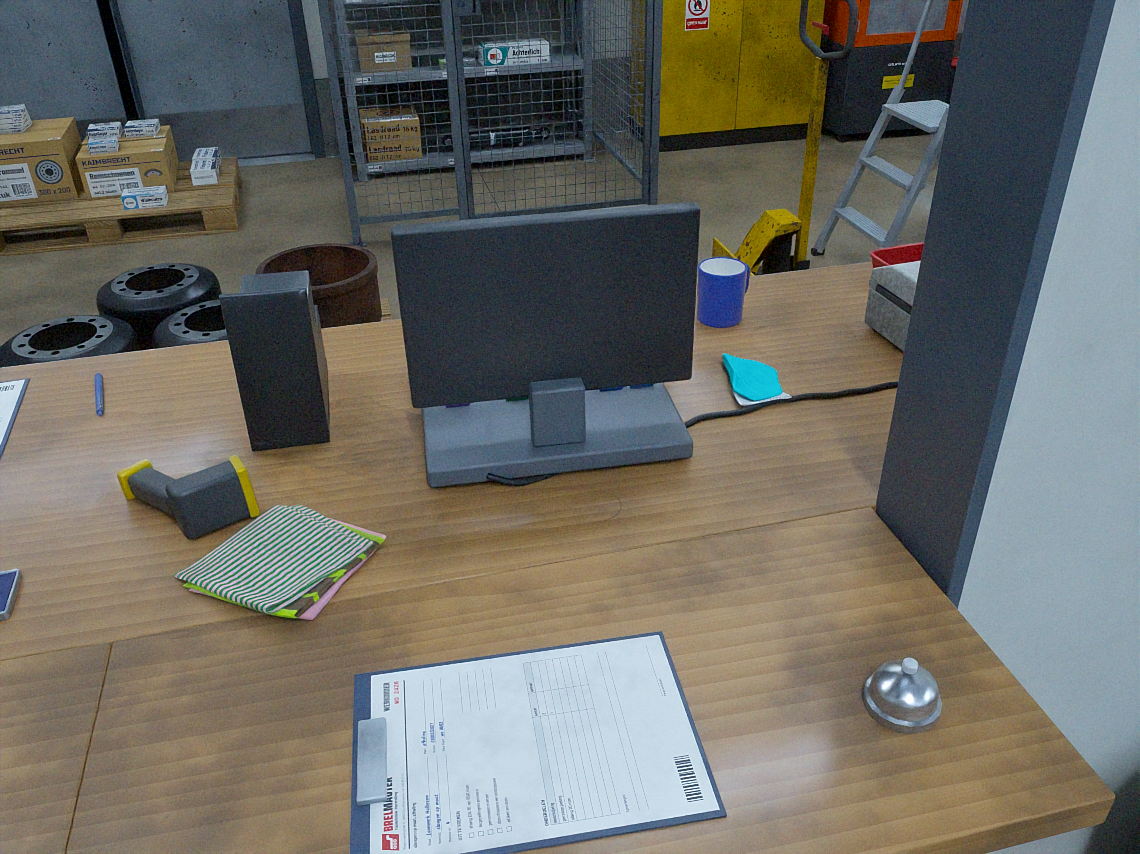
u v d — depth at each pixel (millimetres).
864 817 822
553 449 1247
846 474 1250
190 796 852
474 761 874
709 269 1634
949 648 986
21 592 1085
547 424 1235
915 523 1111
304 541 1132
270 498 1228
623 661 974
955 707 921
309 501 1221
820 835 808
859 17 5406
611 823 817
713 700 934
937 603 1042
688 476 1252
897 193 5001
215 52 5396
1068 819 835
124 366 1538
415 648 1000
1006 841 829
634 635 1006
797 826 815
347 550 1114
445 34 4130
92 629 1032
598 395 1362
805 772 861
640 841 806
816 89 3216
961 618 1022
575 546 1136
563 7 5624
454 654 992
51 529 1182
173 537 1164
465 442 1265
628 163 5093
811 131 3291
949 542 1048
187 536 1149
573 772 862
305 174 5460
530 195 5081
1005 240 886
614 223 1138
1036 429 978
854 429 1341
